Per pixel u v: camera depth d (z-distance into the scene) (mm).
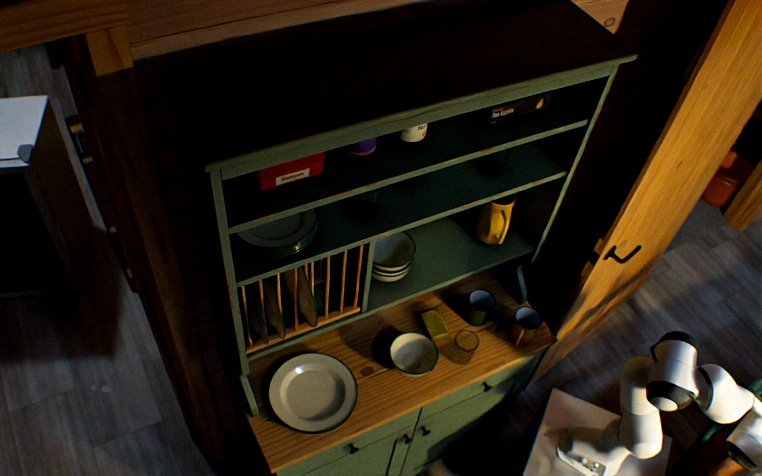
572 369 3031
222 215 1199
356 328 2041
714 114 1972
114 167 1350
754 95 2234
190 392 2084
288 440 1785
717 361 3132
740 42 1650
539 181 1686
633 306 3305
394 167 1397
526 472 2085
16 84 3996
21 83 4006
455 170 1674
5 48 982
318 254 1456
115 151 1264
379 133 1240
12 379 2717
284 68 1240
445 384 1944
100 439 2595
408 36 1353
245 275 1400
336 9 1271
